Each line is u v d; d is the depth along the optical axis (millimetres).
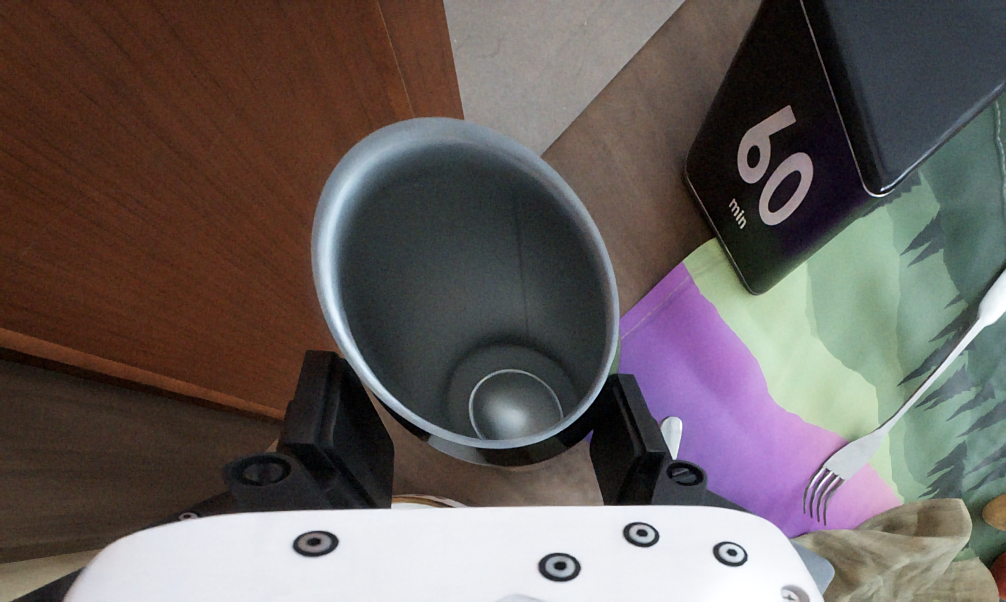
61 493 166
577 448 180
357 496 75
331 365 71
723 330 156
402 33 209
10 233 172
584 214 57
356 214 58
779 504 215
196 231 221
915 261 158
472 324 123
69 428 200
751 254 137
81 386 236
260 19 169
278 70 187
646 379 167
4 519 141
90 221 186
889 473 215
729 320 155
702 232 143
